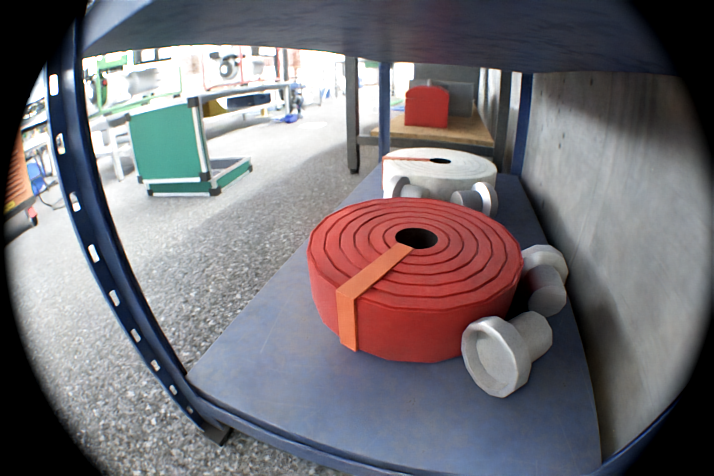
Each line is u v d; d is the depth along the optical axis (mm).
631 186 290
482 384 283
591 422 220
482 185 602
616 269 314
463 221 458
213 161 1403
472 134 1213
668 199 206
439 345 310
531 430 233
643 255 251
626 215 301
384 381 307
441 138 1154
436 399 283
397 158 774
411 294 312
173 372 270
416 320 294
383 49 479
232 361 325
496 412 260
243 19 178
